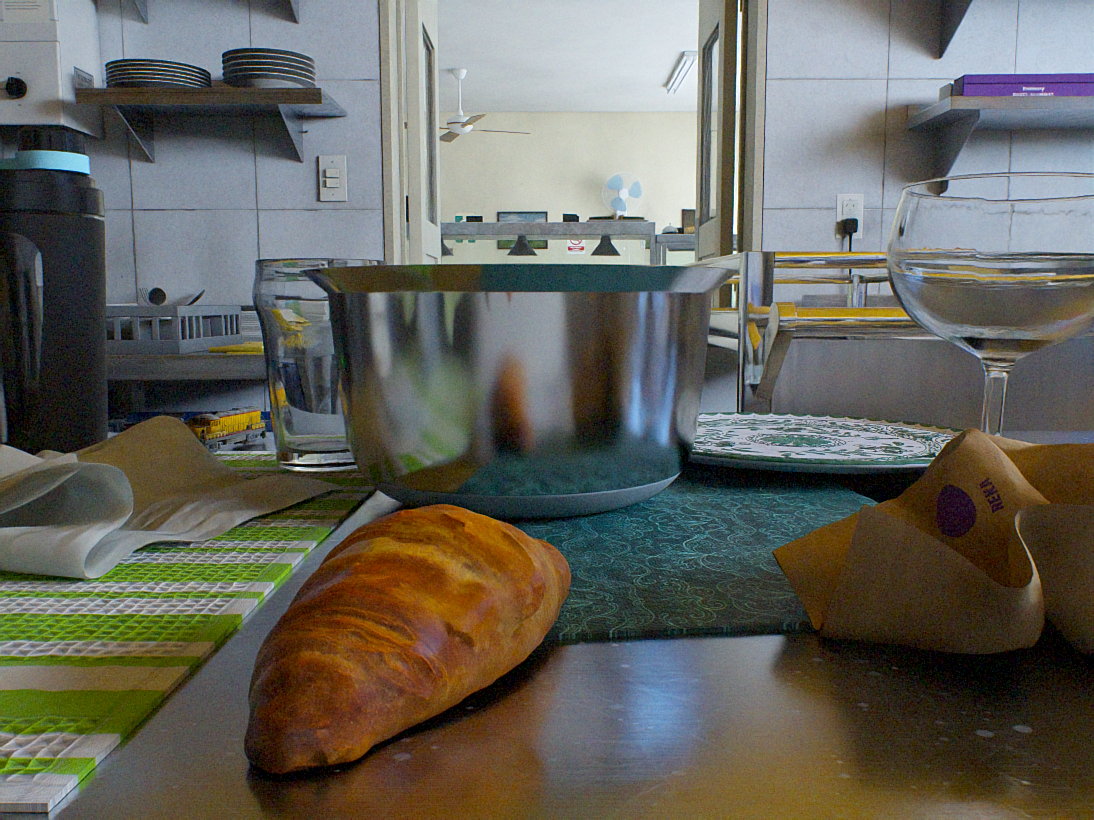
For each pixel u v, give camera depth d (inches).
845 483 23.69
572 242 399.70
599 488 18.57
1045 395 40.32
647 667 11.79
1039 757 9.45
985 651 11.41
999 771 9.17
